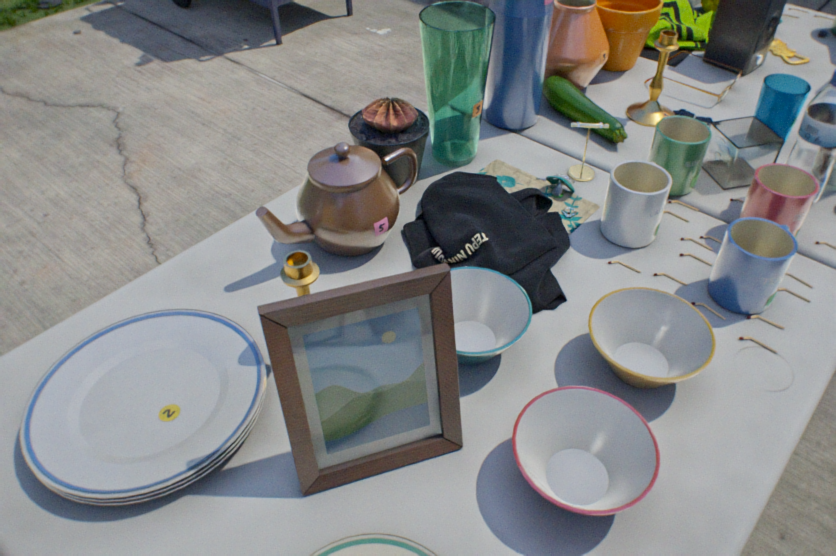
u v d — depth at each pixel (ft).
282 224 2.723
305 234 2.811
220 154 7.939
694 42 4.584
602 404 2.197
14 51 9.893
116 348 2.470
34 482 2.152
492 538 2.035
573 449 2.241
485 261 2.761
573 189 3.274
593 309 2.469
